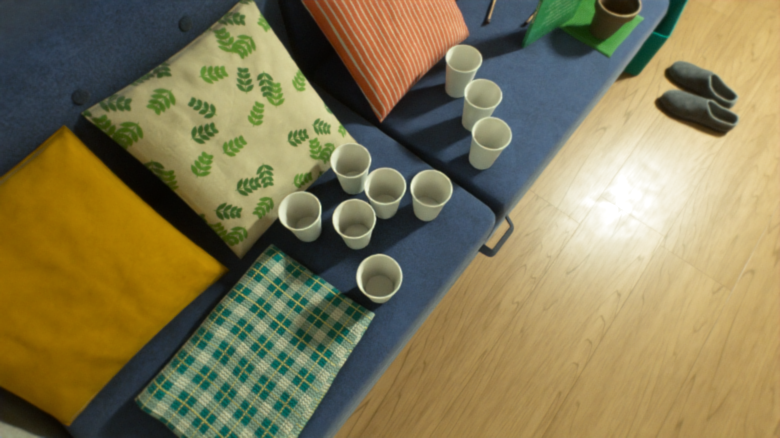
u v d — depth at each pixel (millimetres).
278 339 846
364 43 969
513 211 1455
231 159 833
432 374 1242
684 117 1596
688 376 1245
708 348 1277
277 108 867
